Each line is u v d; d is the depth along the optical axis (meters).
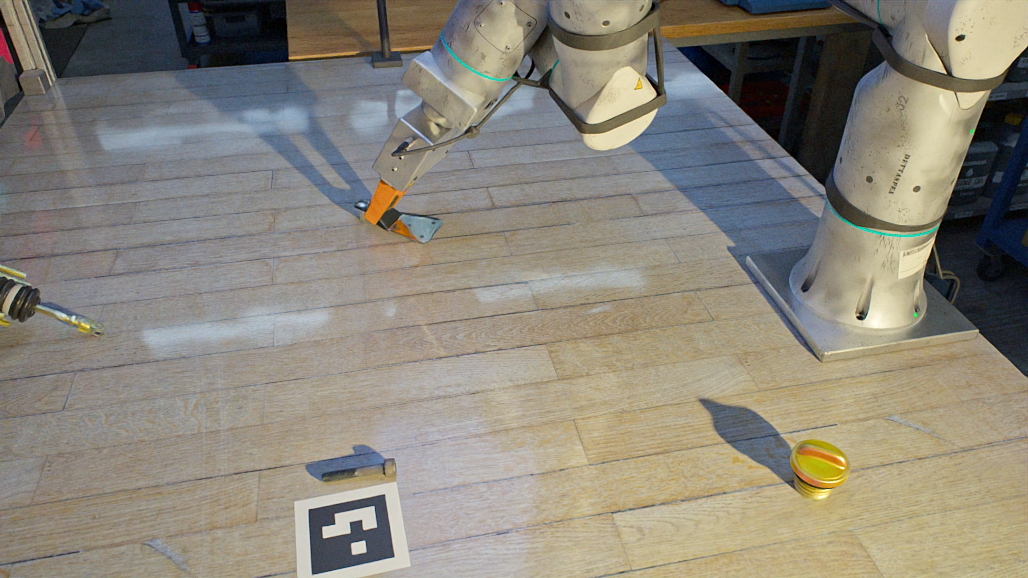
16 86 1.493
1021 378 0.877
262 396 0.848
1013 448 0.794
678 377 0.875
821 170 3.080
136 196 1.189
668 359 0.899
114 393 0.850
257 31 3.833
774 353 0.908
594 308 0.974
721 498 0.742
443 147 1.039
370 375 0.875
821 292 0.939
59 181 1.224
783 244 1.092
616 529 0.714
